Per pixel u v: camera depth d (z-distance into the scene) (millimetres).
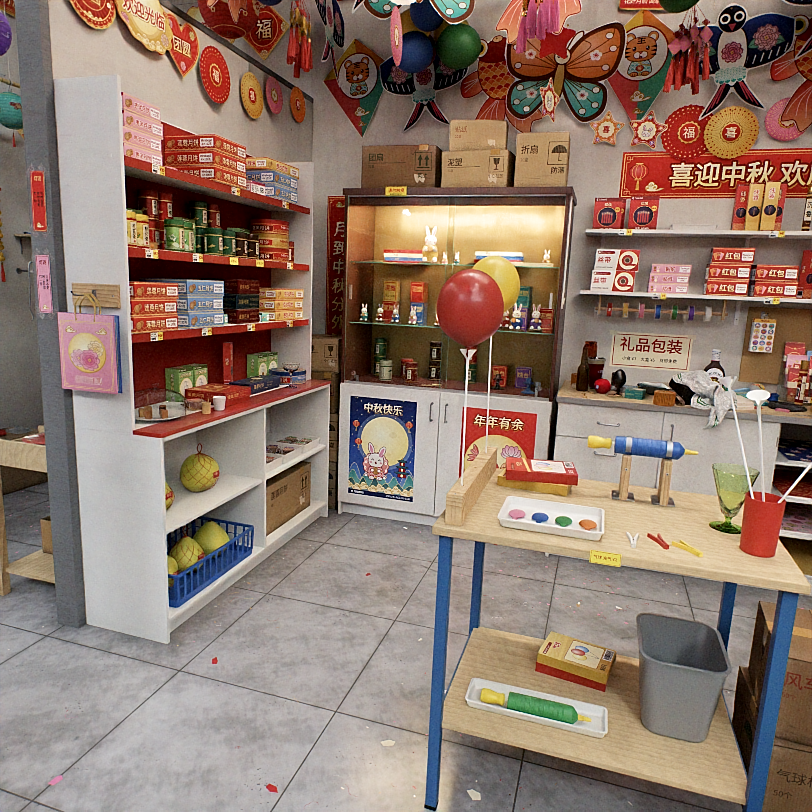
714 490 2935
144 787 1685
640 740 1576
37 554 2787
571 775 1787
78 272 2186
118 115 2031
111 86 2021
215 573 2639
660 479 1732
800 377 2972
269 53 3849
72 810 1603
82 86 2055
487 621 2597
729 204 3242
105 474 2301
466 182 3283
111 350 2124
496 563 3151
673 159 3283
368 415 3559
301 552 3187
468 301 1425
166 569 2298
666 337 3438
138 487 2263
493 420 3339
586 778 1778
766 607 1740
